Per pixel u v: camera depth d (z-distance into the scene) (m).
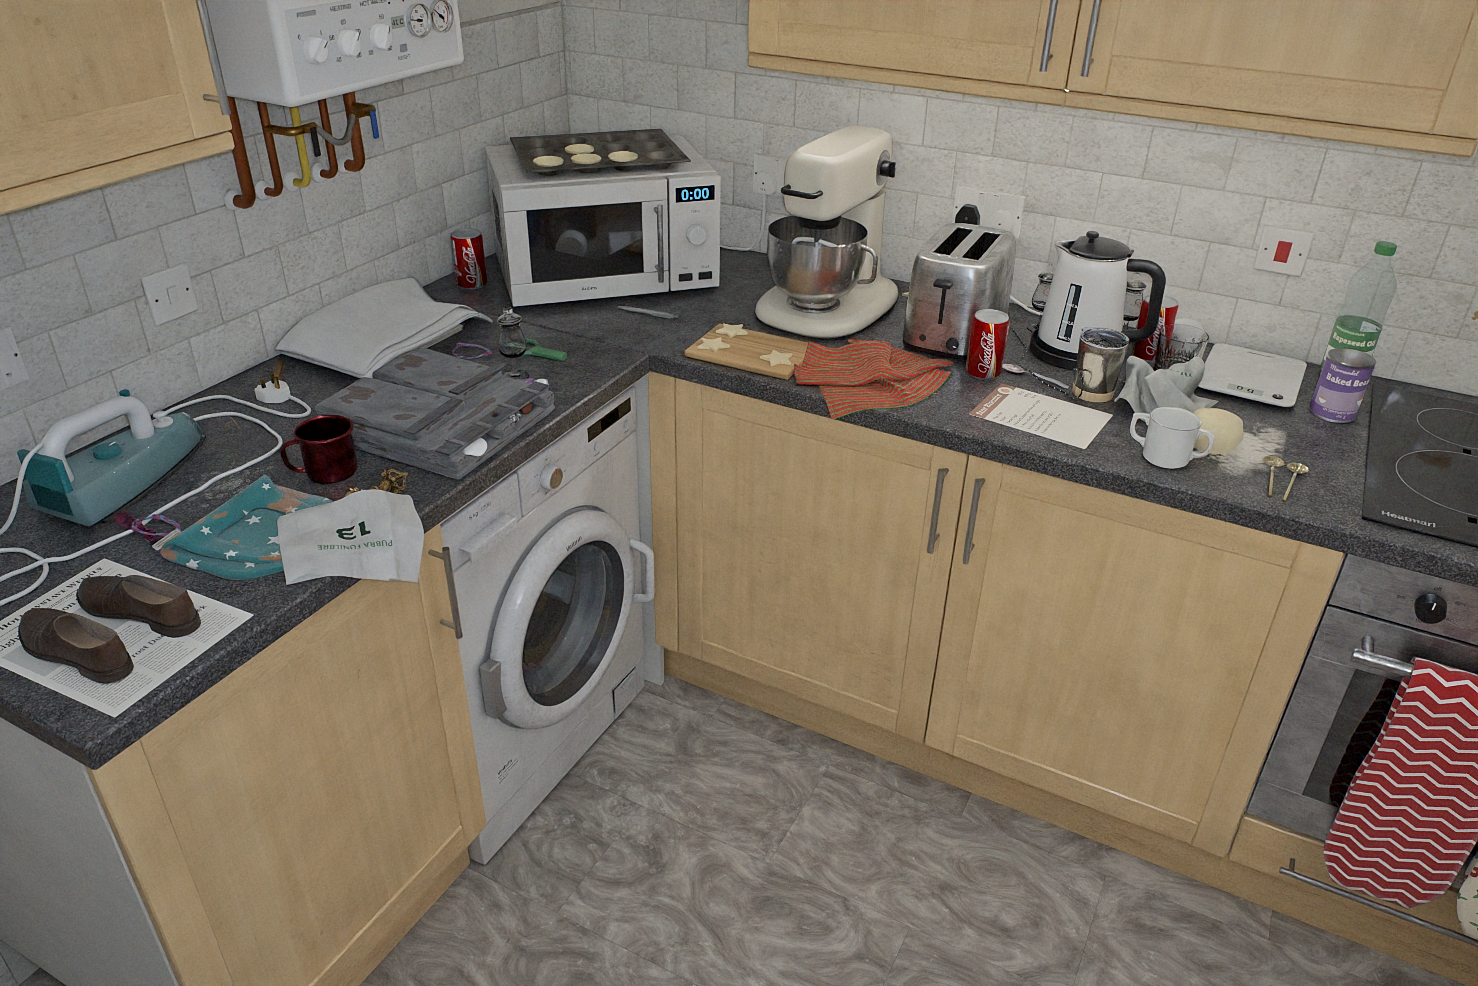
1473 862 1.767
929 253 2.058
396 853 1.845
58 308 1.677
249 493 1.616
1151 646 1.905
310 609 1.471
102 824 1.323
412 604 1.703
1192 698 1.915
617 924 2.074
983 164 2.241
